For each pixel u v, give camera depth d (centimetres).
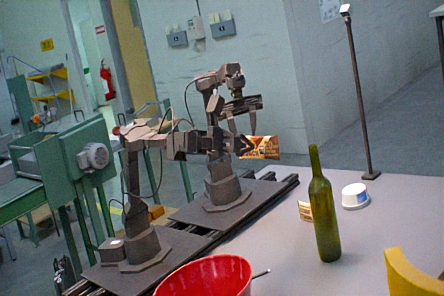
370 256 162.6
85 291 196.1
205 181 236.9
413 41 682.1
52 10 917.7
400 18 660.8
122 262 197.9
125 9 802.7
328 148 549.7
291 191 226.7
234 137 150.9
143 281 181.6
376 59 627.2
